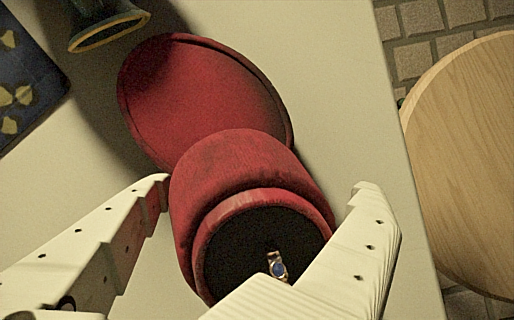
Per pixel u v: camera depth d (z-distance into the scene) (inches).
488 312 35.19
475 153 17.24
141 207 4.09
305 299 2.09
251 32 5.66
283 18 5.67
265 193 3.52
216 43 4.77
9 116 5.55
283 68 5.66
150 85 4.73
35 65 5.56
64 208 5.59
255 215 3.59
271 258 3.72
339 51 5.67
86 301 3.08
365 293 2.65
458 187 17.21
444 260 17.17
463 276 17.17
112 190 5.60
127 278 3.75
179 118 4.72
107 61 5.62
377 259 2.97
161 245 5.60
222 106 4.73
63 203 5.59
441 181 17.21
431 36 35.42
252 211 3.56
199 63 4.74
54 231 5.58
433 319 5.64
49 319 1.99
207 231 3.52
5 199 5.58
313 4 5.67
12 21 5.57
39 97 5.56
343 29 5.68
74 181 5.60
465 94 17.27
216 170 3.67
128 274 3.77
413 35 35.30
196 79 4.73
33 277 2.94
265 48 5.66
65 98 5.61
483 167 17.24
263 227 3.71
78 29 4.63
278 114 4.78
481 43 17.31
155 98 4.72
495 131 17.27
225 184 3.53
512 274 17.20
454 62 17.28
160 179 4.39
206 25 5.65
